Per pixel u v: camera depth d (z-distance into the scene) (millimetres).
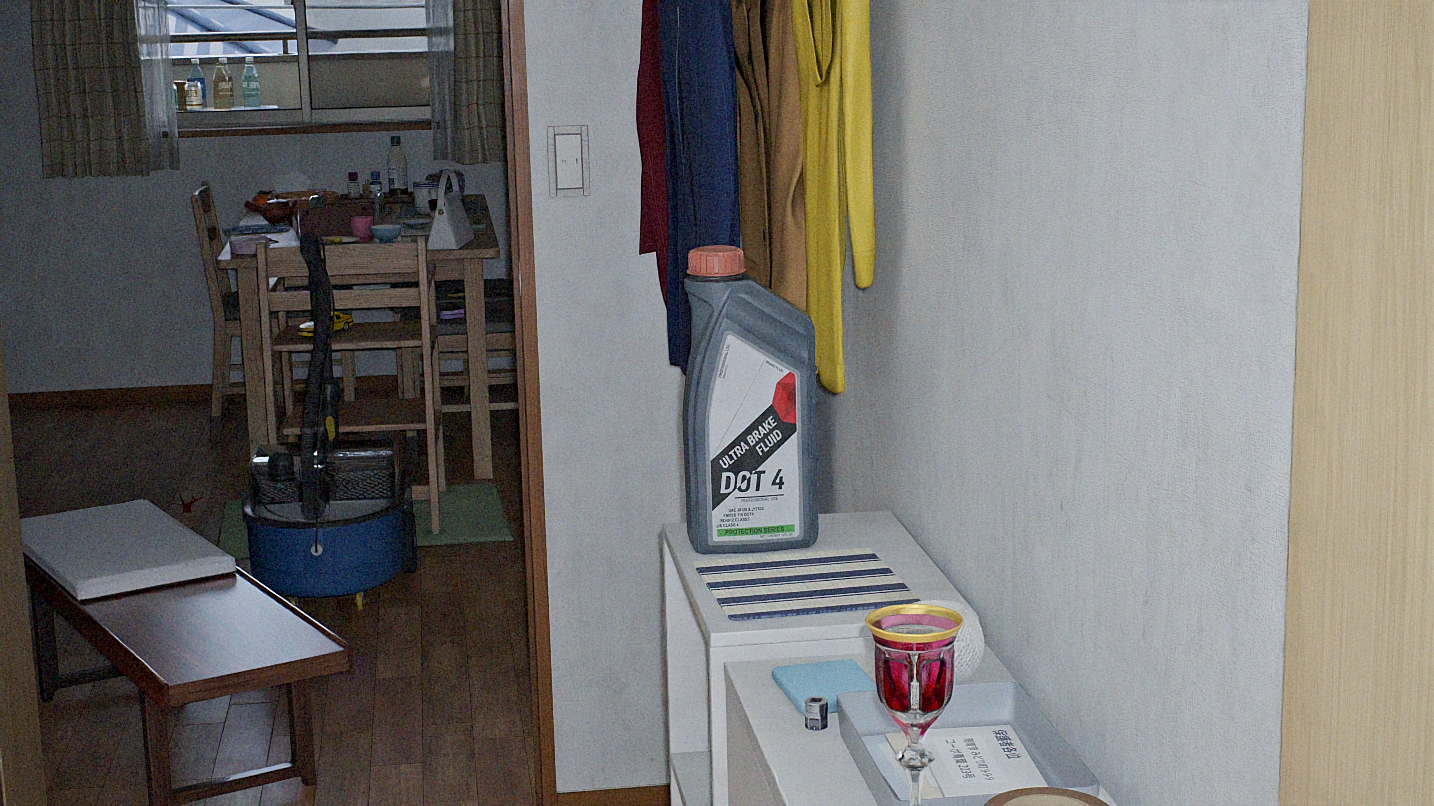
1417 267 1148
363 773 4247
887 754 1923
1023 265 2062
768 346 2444
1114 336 1798
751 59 3056
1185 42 1597
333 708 4611
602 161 3737
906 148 2536
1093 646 1903
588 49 3692
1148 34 1677
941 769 1875
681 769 2638
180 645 4007
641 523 3889
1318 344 1280
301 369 7788
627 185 3753
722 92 2813
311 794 4149
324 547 5123
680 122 3224
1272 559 1481
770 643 2234
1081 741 1955
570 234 3757
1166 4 1633
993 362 2192
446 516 6099
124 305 7650
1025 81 2023
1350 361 1237
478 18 7464
